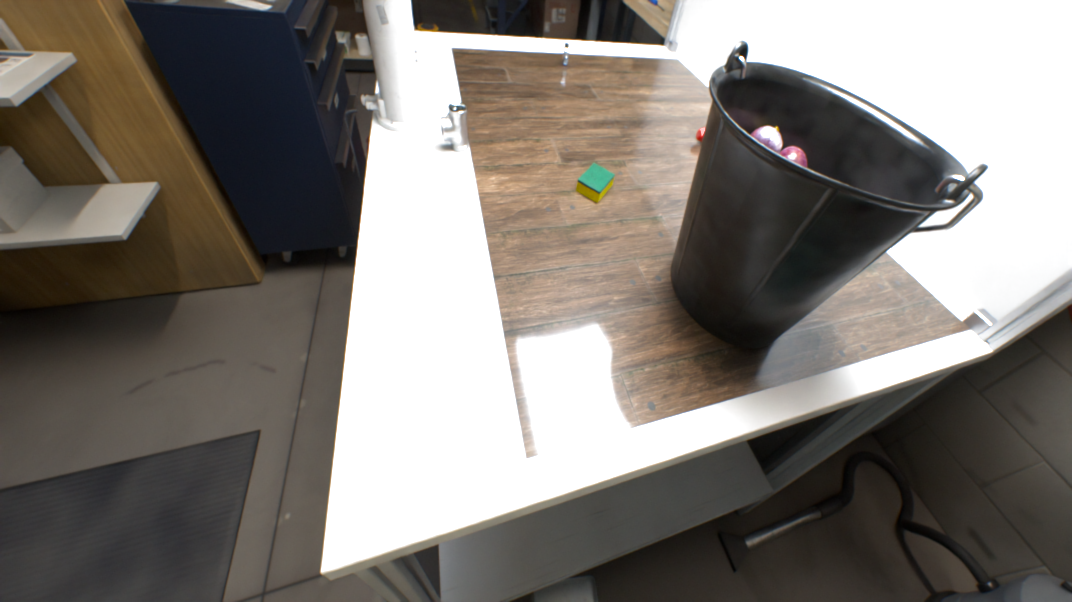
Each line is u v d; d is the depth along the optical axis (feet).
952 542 3.593
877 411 2.652
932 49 2.295
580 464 1.387
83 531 3.298
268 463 3.856
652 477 3.546
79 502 3.419
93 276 4.449
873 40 2.596
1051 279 1.923
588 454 1.414
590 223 2.289
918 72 2.372
